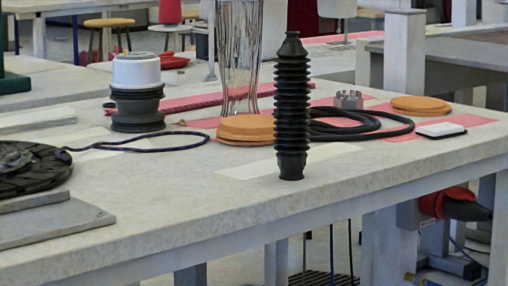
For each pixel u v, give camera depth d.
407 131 1.390
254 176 1.162
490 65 1.712
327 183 1.139
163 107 1.561
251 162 1.231
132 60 1.399
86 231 0.960
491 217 1.688
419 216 1.801
